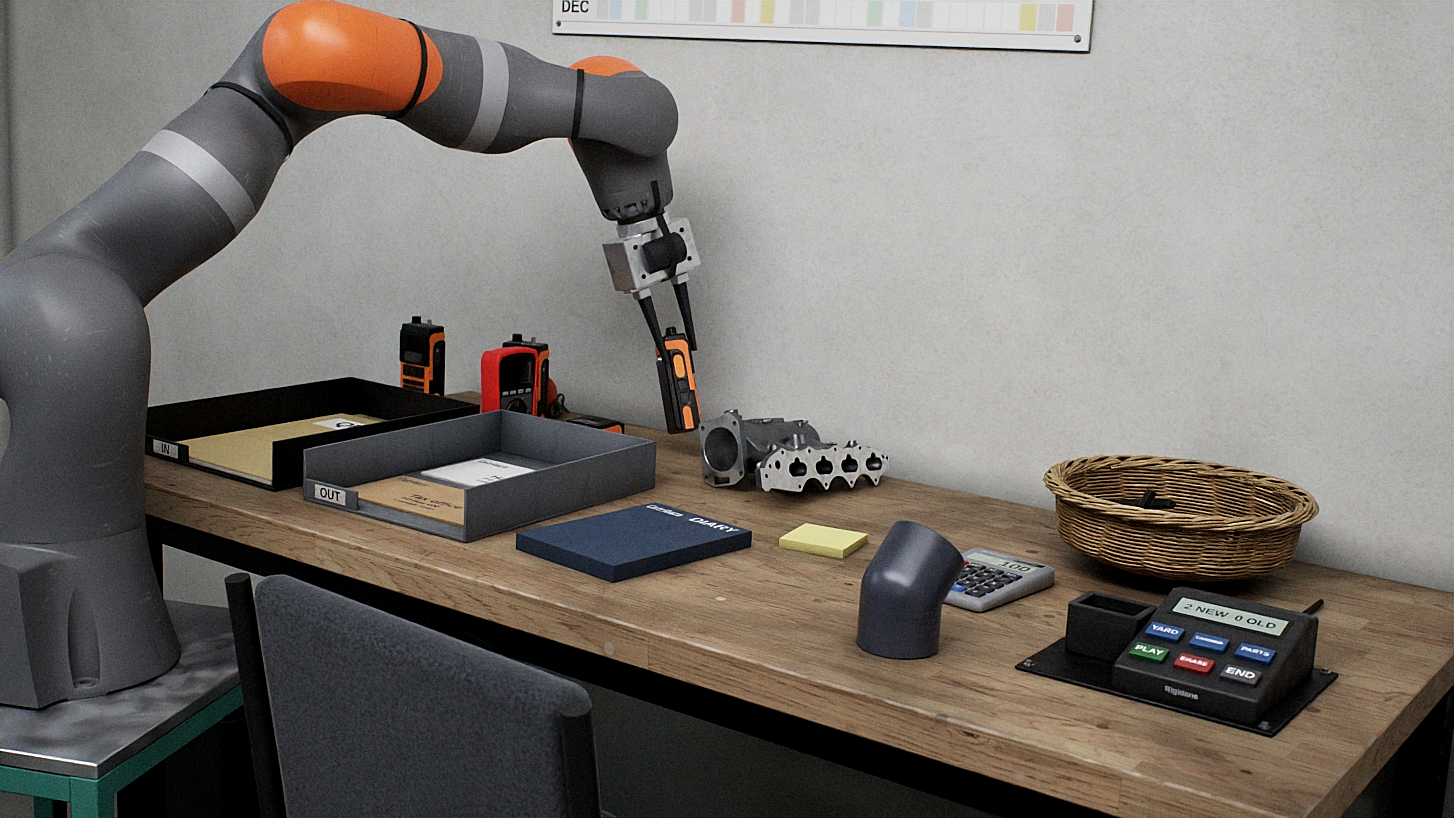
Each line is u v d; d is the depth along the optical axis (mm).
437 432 2090
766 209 2264
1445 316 1769
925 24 2083
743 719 1536
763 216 2268
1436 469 1793
